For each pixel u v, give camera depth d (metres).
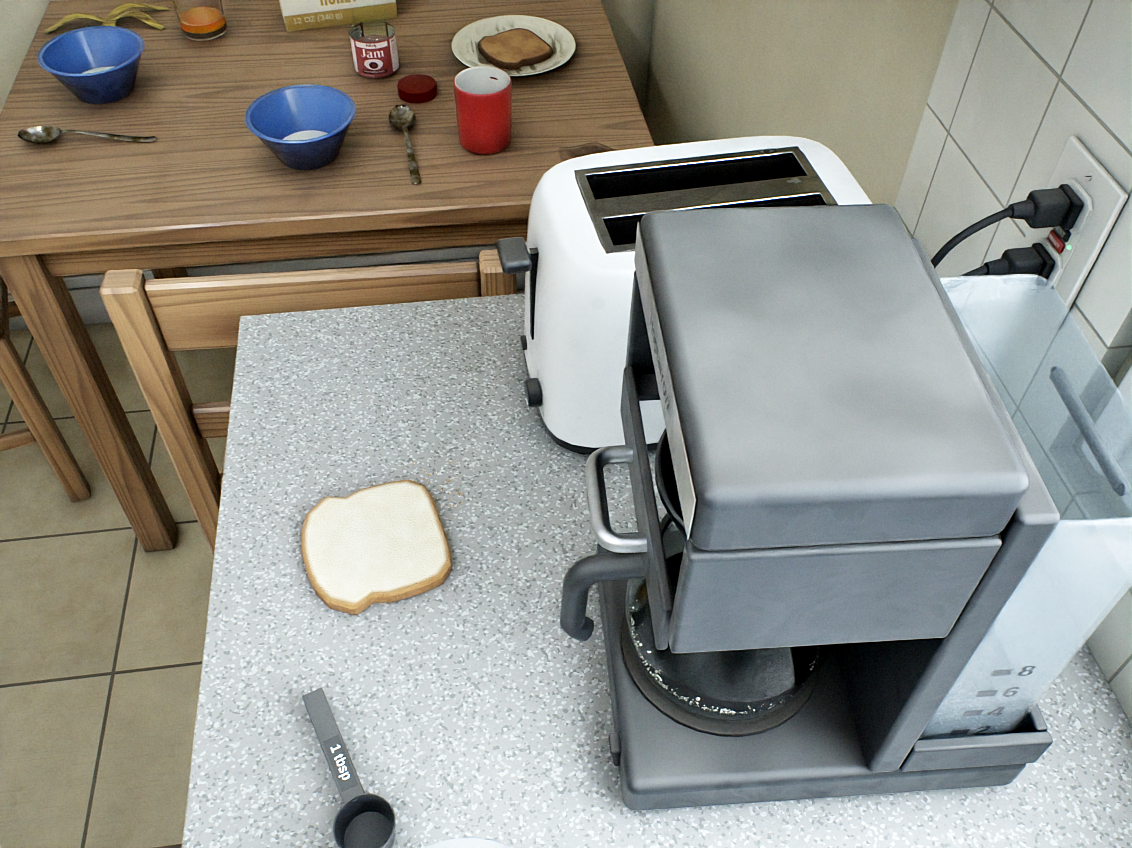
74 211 1.305
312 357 0.888
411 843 0.605
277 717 0.658
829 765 0.597
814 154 0.781
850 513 0.391
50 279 1.374
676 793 0.592
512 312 0.933
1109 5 0.622
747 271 0.470
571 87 1.543
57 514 1.883
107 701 1.631
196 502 1.206
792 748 0.604
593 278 0.685
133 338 1.005
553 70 1.577
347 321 0.921
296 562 0.741
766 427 0.403
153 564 1.812
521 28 1.633
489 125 1.375
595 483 0.528
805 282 0.465
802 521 0.393
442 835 0.609
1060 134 0.682
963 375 0.425
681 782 0.590
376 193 1.345
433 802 0.622
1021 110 0.724
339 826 0.598
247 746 0.645
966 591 0.443
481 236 1.431
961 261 0.827
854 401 0.414
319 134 1.419
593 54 1.614
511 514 0.775
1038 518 0.407
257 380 0.867
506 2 1.733
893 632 0.466
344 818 0.603
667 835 0.612
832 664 0.642
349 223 1.322
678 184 0.780
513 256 0.731
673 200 0.734
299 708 0.663
